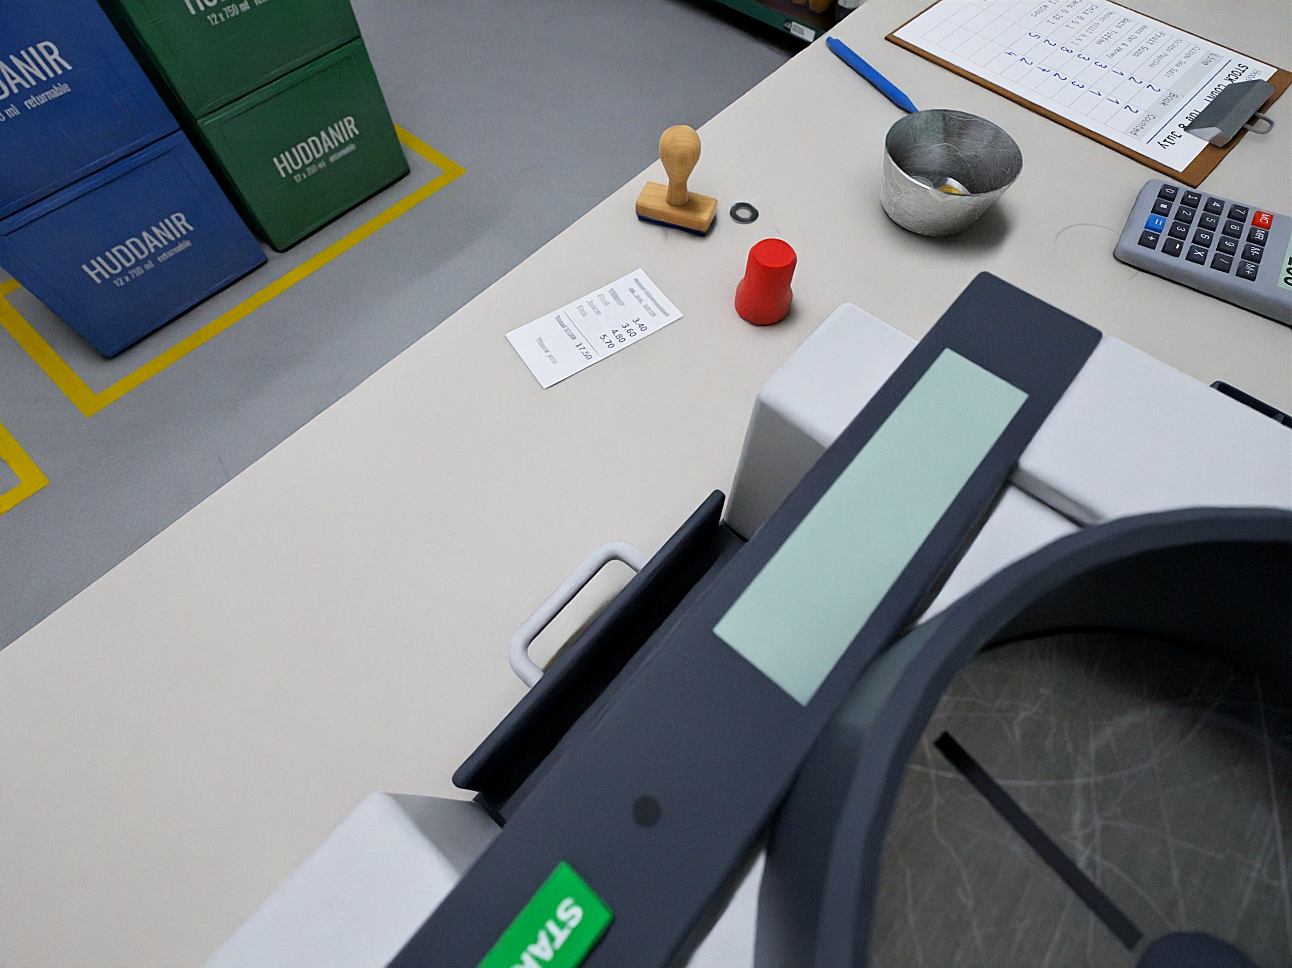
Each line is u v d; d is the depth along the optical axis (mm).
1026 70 625
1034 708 172
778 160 568
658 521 404
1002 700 173
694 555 368
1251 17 677
